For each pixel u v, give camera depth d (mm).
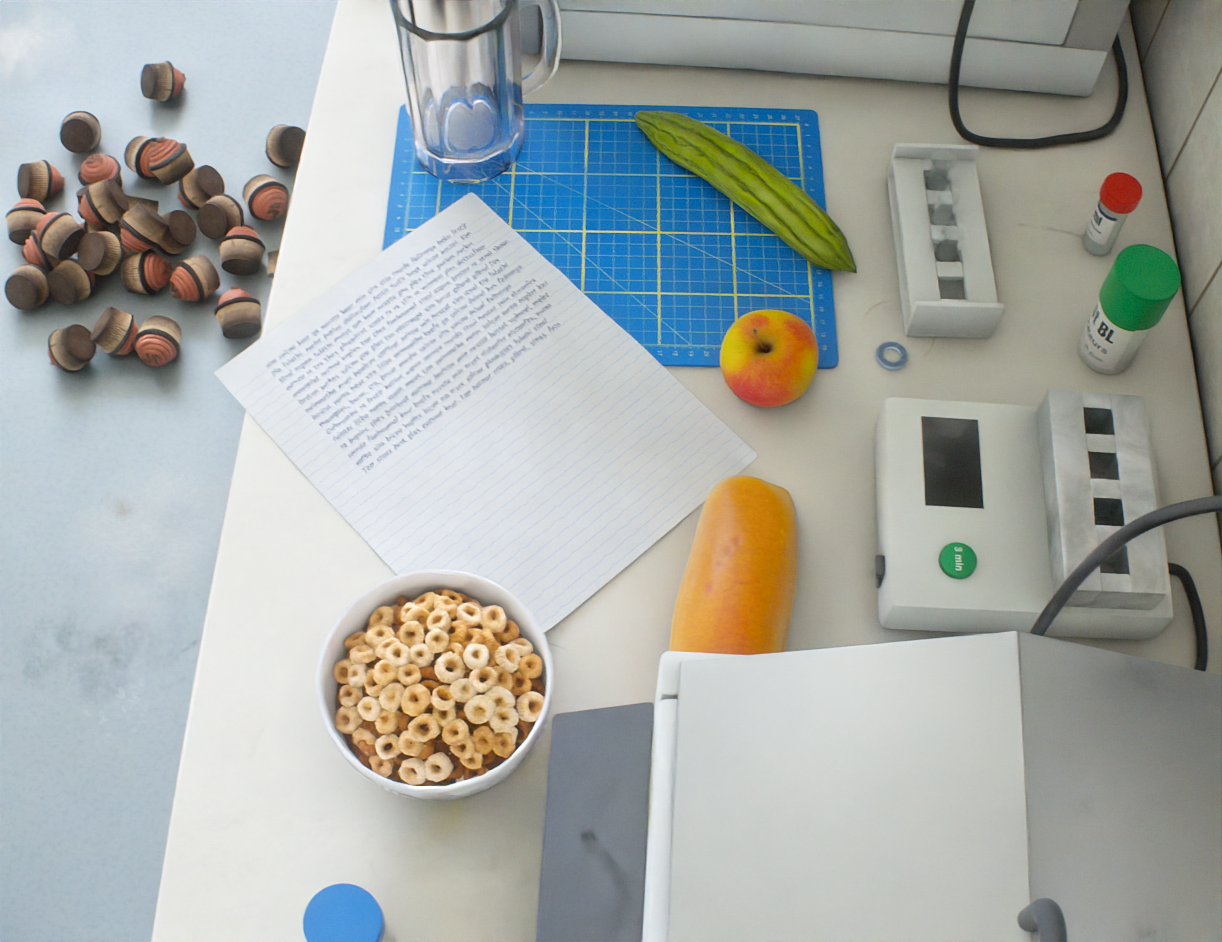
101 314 1964
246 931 762
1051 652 578
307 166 1006
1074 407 847
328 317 946
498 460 899
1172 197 1013
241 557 866
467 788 739
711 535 838
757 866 569
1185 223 985
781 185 956
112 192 1980
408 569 863
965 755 560
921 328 940
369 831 791
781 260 972
